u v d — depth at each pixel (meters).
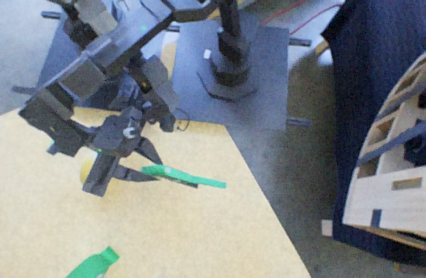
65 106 0.319
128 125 0.298
